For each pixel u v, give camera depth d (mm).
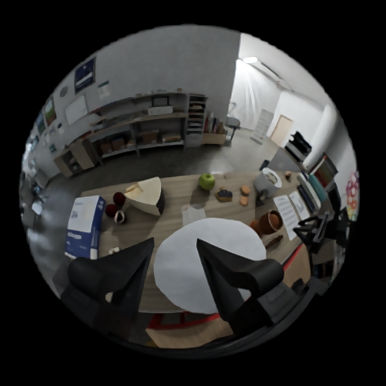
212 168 1942
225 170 1948
